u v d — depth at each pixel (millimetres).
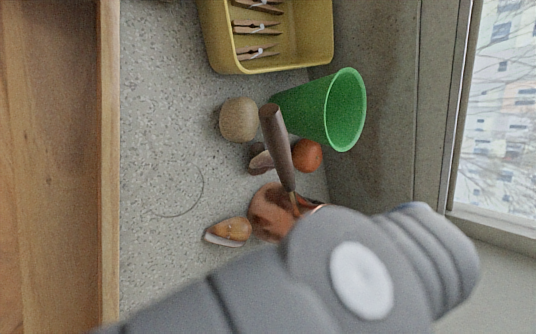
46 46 137
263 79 271
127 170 188
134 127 186
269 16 257
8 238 140
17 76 132
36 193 145
